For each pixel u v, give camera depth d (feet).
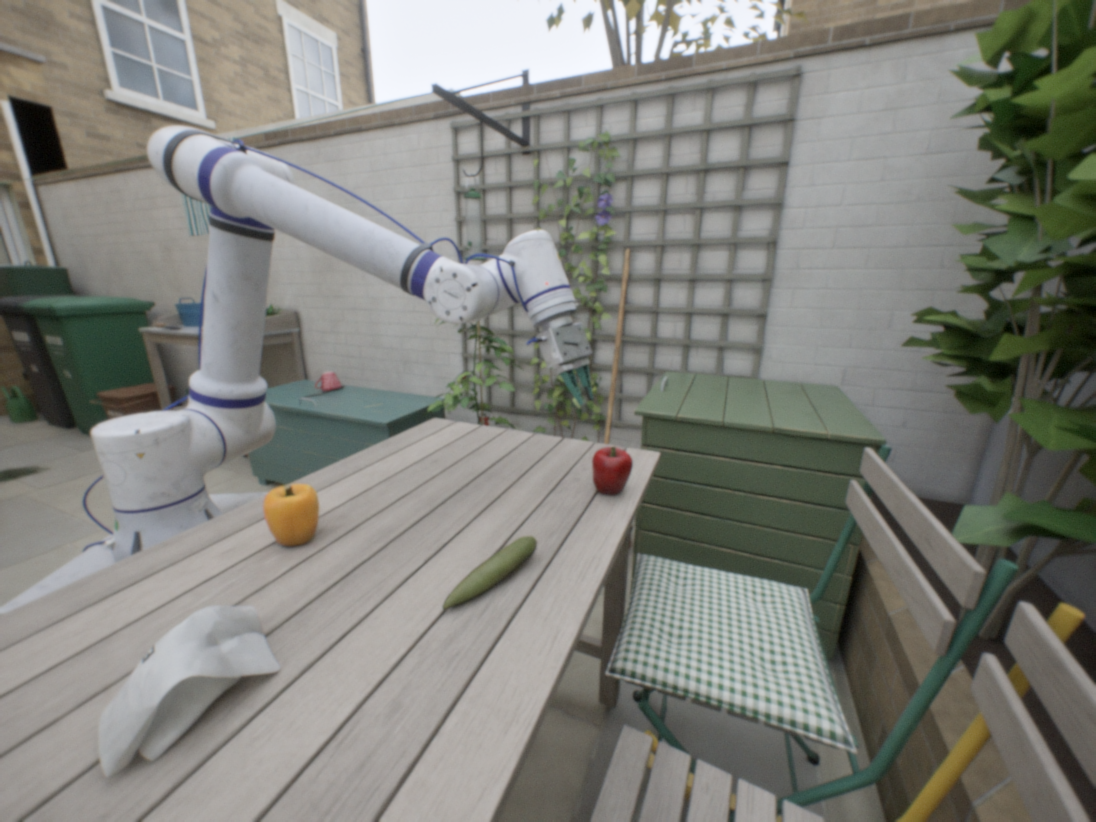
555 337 2.759
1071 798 1.173
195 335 8.676
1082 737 1.195
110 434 2.798
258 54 20.515
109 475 2.877
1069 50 2.887
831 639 4.424
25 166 12.207
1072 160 2.770
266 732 1.386
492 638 1.751
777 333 5.959
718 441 4.375
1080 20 2.904
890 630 3.508
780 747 3.704
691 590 3.175
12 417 11.806
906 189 5.061
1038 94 2.788
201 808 1.187
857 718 3.951
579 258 6.782
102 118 15.900
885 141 5.029
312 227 2.499
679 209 6.054
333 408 7.211
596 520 2.608
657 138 5.943
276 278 9.545
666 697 3.789
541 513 2.684
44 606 1.914
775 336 5.978
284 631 1.782
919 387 5.483
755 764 3.574
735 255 5.924
